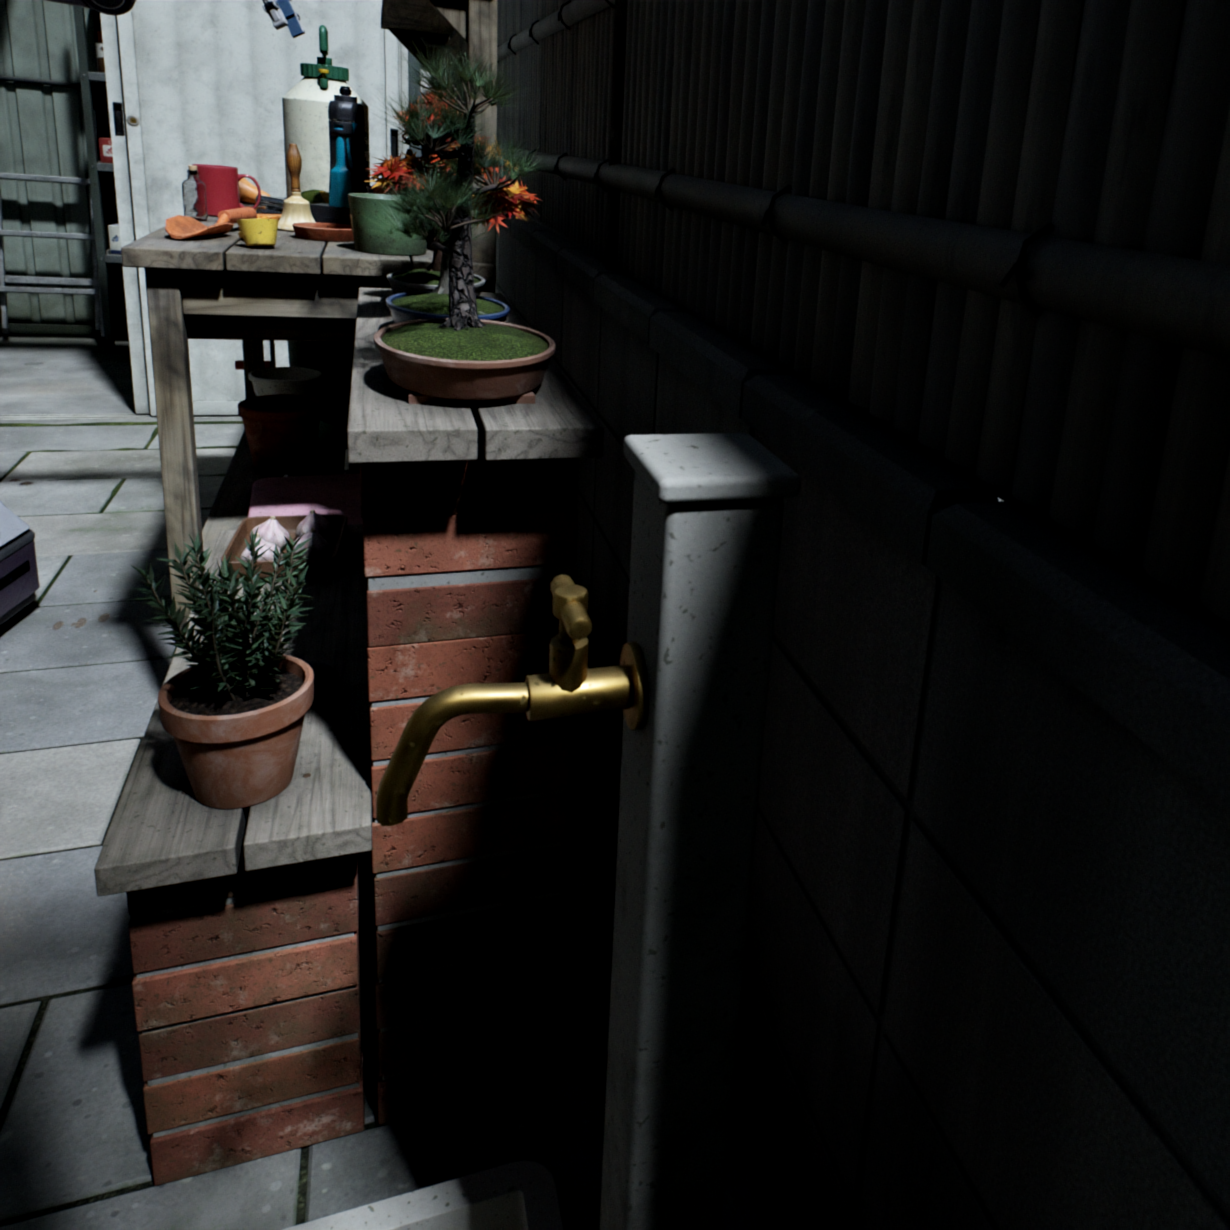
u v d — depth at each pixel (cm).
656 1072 64.7
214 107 337.0
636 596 60.9
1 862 144.3
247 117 341.4
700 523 55.1
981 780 66.7
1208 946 48.5
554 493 99.3
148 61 326.4
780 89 105.3
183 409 161.6
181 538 166.7
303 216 193.4
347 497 205.3
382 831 102.1
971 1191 69.3
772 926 104.2
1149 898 52.2
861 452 80.4
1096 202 60.1
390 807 56.0
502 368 93.3
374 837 101.9
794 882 98.2
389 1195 104.5
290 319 167.9
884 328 83.9
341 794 99.9
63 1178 103.1
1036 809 61.2
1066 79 62.2
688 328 127.0
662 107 148.5
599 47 188.4
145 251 151.8
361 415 89.2
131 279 343.6
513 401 98.1
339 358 286.8
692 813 60.2
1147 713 50.0
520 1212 95.3
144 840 91.1
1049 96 63.1
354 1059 108.1
